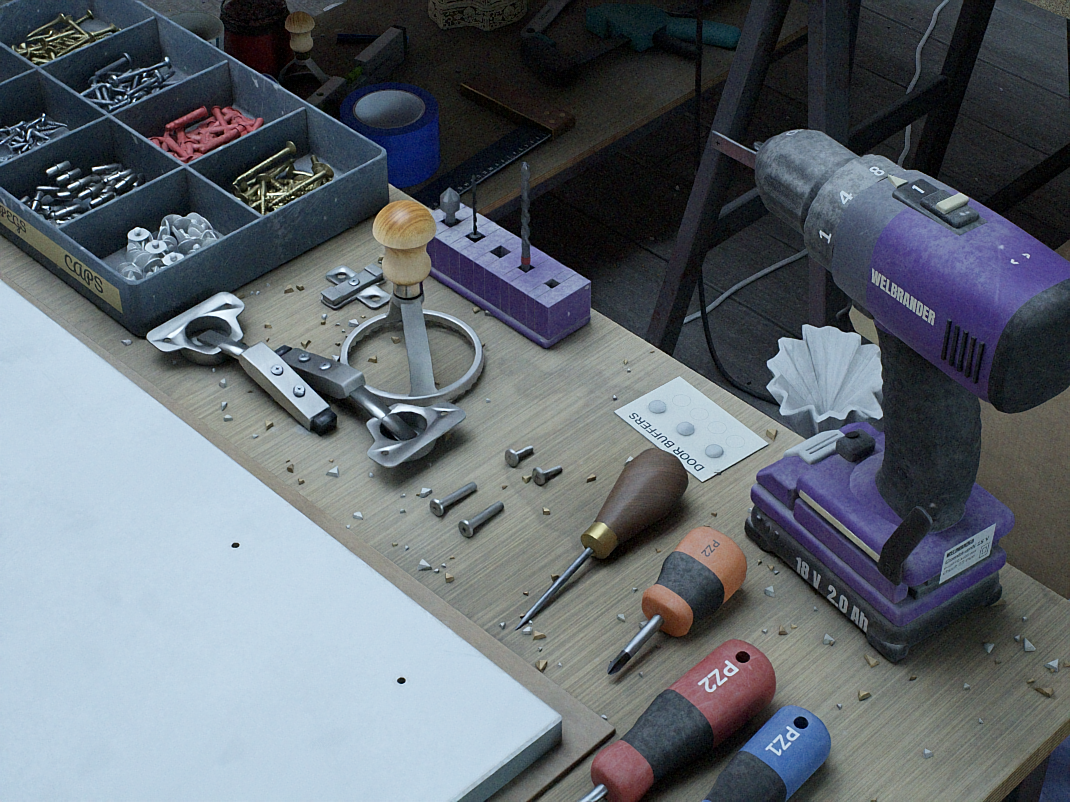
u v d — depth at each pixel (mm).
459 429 1108
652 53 2451
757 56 1985
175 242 1224
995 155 2743
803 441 1100
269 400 1127
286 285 1208
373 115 2267
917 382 903
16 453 1061
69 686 937
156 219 1241
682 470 1042
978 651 982
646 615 992
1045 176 2272
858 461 989
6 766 901
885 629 968
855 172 896
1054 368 837
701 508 1059
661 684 965
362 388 1106
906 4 3058
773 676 935
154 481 1044
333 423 1105
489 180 2242
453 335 1171
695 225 2138
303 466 1085
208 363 1148
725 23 2505
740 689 925
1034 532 1960
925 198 866
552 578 1018
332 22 2509
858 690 962
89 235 1207
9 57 1347
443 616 994
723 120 2043
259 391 1133
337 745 909
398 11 2529
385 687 936
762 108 2835
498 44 2468
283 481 1070
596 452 1093
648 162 2732
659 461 1038
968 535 951
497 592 1012
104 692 934
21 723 920
